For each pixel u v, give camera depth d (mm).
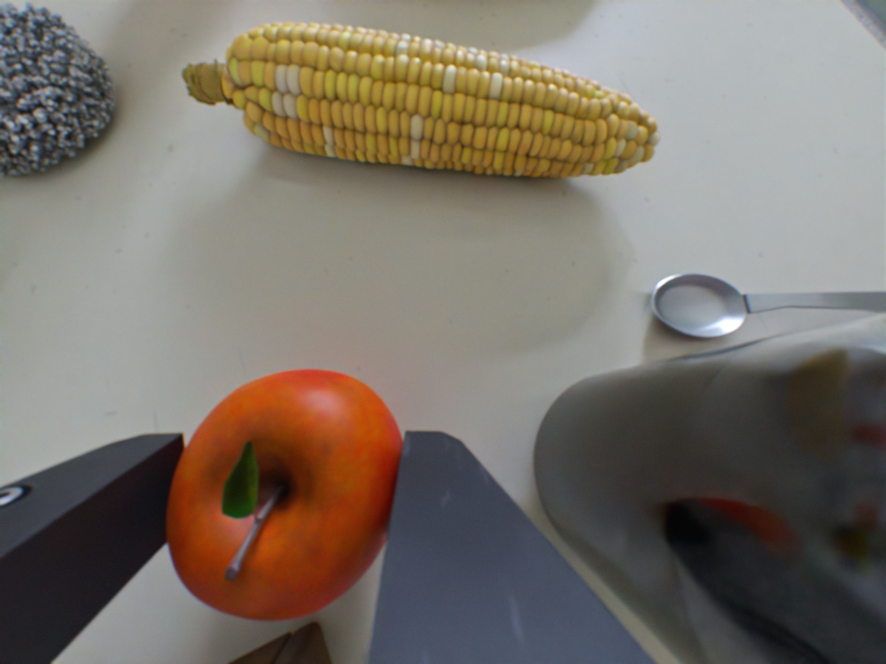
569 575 51
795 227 164
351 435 82
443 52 125
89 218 151
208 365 136
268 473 83
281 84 125
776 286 156
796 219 166
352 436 82
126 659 110
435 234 156
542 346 144
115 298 142
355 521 78
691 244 160
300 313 143
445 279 150
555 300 149
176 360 136
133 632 112
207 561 72
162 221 152
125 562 75
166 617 114
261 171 161
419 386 137
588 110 130
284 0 191
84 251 147
